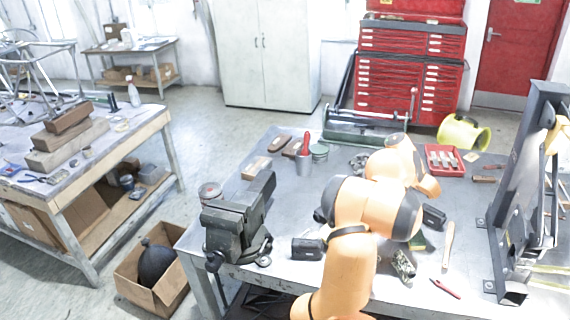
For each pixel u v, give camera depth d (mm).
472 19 3572
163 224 2268
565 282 1058
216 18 3922
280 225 1437
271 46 3899
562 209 1339
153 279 1912
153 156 3583
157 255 1927
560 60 3432
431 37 3061
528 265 951
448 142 3175
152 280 1913
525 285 978
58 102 2229
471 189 1559
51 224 2044
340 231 657
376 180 714
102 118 2240
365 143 1931
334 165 1797
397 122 1897
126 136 2217
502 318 977
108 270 2260
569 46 3323
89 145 1999
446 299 1068
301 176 1723
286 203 1557
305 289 1203
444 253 1199
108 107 2657
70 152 1984
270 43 3883
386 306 1114
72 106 1969
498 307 1013
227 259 1160
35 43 1998
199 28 4795
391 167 715
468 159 1770
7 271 2217
